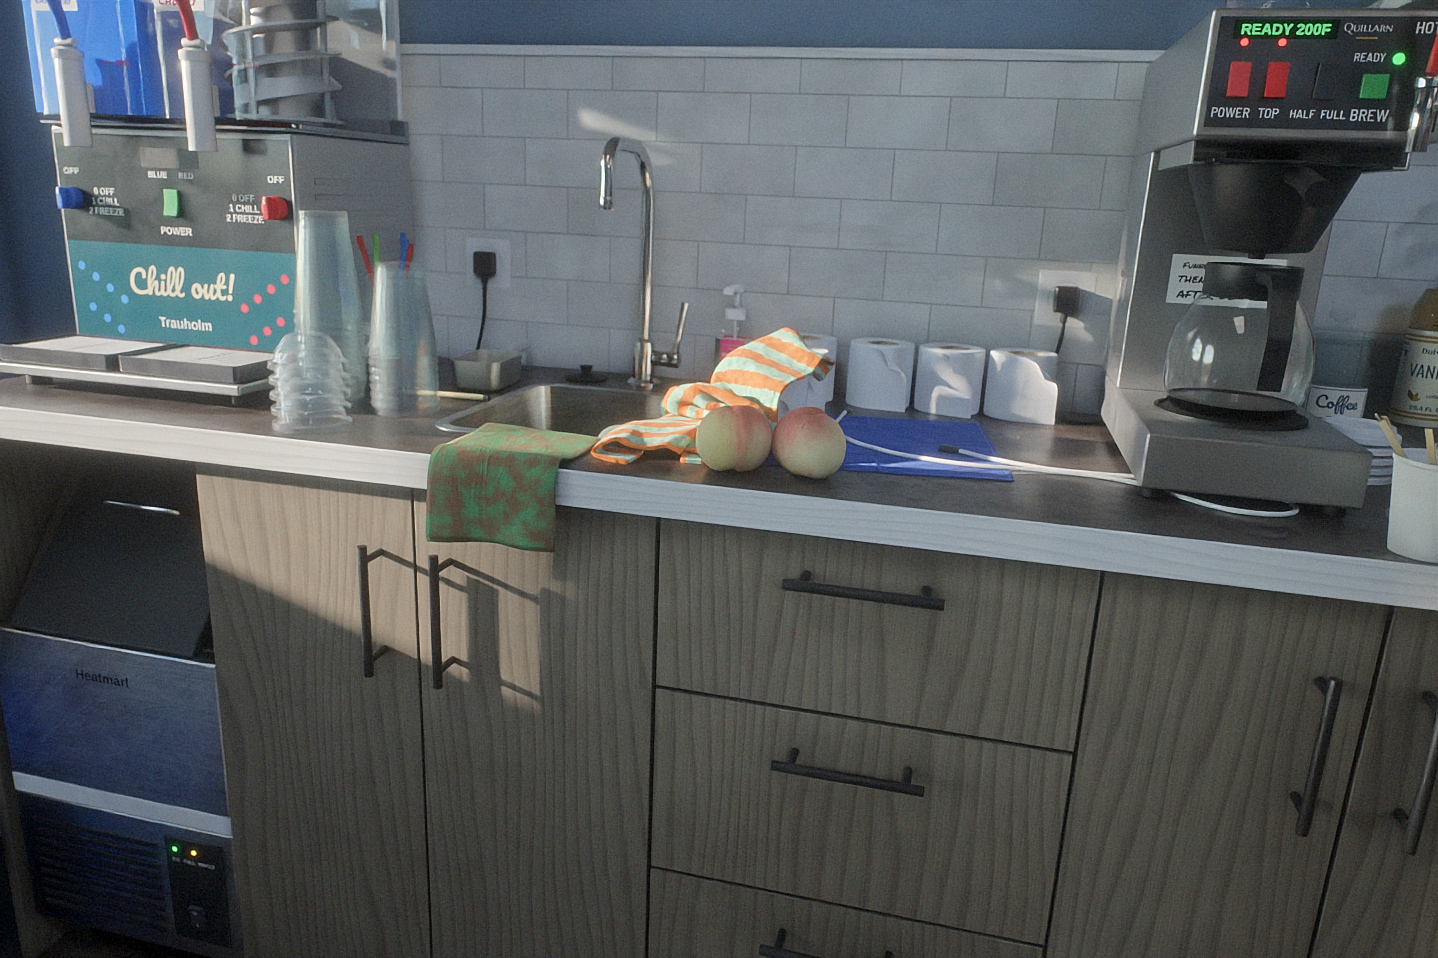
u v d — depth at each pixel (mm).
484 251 1706
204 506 1283
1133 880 1097
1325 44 953
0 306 1979
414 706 1279
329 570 1259
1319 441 1064
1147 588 1015
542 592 1191
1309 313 1251
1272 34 961
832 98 1523
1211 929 1088
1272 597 987
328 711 1316
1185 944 1100
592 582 1171
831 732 1142
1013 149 1479
